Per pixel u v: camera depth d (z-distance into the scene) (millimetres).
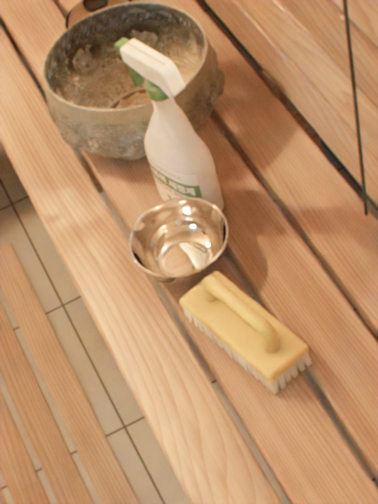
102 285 1430
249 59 2300
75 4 1802
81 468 1790
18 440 1840
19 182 2214
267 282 1381
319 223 1421
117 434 1816
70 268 1458
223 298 1278
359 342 1301
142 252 1422
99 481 1763
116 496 1741
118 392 1865
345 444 1225
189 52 1611
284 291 1367
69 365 1912
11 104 1681
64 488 1767
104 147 1486
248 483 1220
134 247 1403
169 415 1293
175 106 1339
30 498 1768
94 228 1492
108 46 1633
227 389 1299
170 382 1320
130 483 1756
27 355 1950
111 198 1522
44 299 2019
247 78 1611
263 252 1411
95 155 1576
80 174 1559
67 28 1667
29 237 2118
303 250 1400
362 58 1198
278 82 1552
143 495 1739
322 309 1340
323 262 1406
